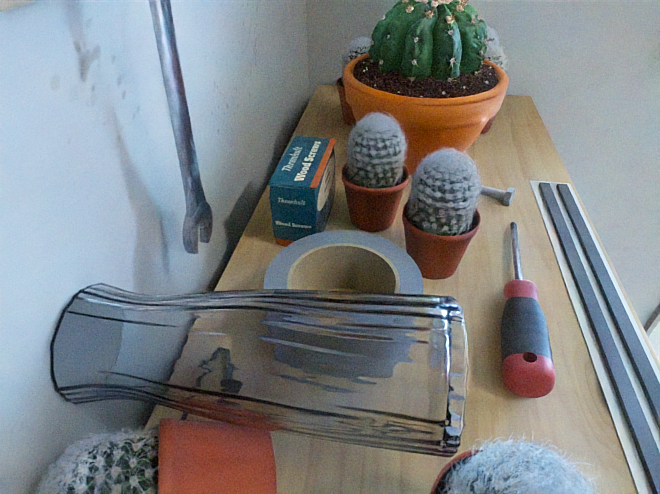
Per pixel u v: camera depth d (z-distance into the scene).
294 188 0.383
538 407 0.299
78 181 0.236
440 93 0.440
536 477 0.158
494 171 0.537
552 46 0.690
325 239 0.361
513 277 0.396
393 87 0.450
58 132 0.219
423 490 0.259
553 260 0.413
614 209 0.848
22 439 0.215
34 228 0.210
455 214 0.342
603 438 0.282
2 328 0.198
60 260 0.229
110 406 0.285
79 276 0.244
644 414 0.293
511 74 0.725
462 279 0.394
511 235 0.429
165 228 0.333
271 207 0.401
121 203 0.276
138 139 0.287
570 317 0.360
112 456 0.212
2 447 0.204
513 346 0.304
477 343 0.340
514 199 0.491
